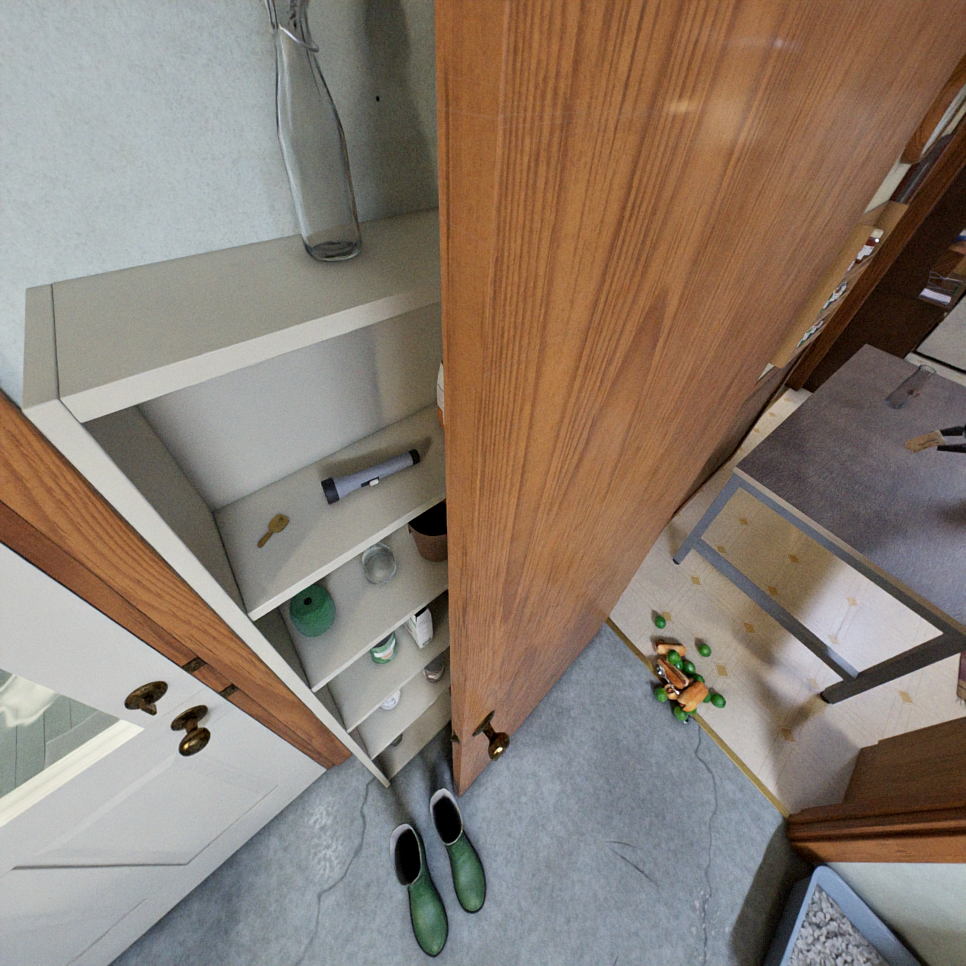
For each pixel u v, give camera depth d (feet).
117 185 1.091
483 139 0.408
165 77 1.043
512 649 1.929
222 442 1.662
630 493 1.880
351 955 3.930
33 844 2.264
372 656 3.105
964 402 6.716
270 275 1.200
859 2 0.781
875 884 3.948
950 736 4.246
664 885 4.362
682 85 0.544
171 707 2.400
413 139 1.531
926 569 4.469
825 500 5.089
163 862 3.442
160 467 1.298
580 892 4.296
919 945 3.816
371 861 4.379
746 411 6.510
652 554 7.178
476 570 1.000
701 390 1.739
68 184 1.034
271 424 1.767
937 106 3.404
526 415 0.742
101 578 1.618
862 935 4.052
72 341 0.918
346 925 4.060
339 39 1.230
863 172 1.643
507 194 0.437
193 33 1.034
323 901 4.163
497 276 0.494
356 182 1.481
